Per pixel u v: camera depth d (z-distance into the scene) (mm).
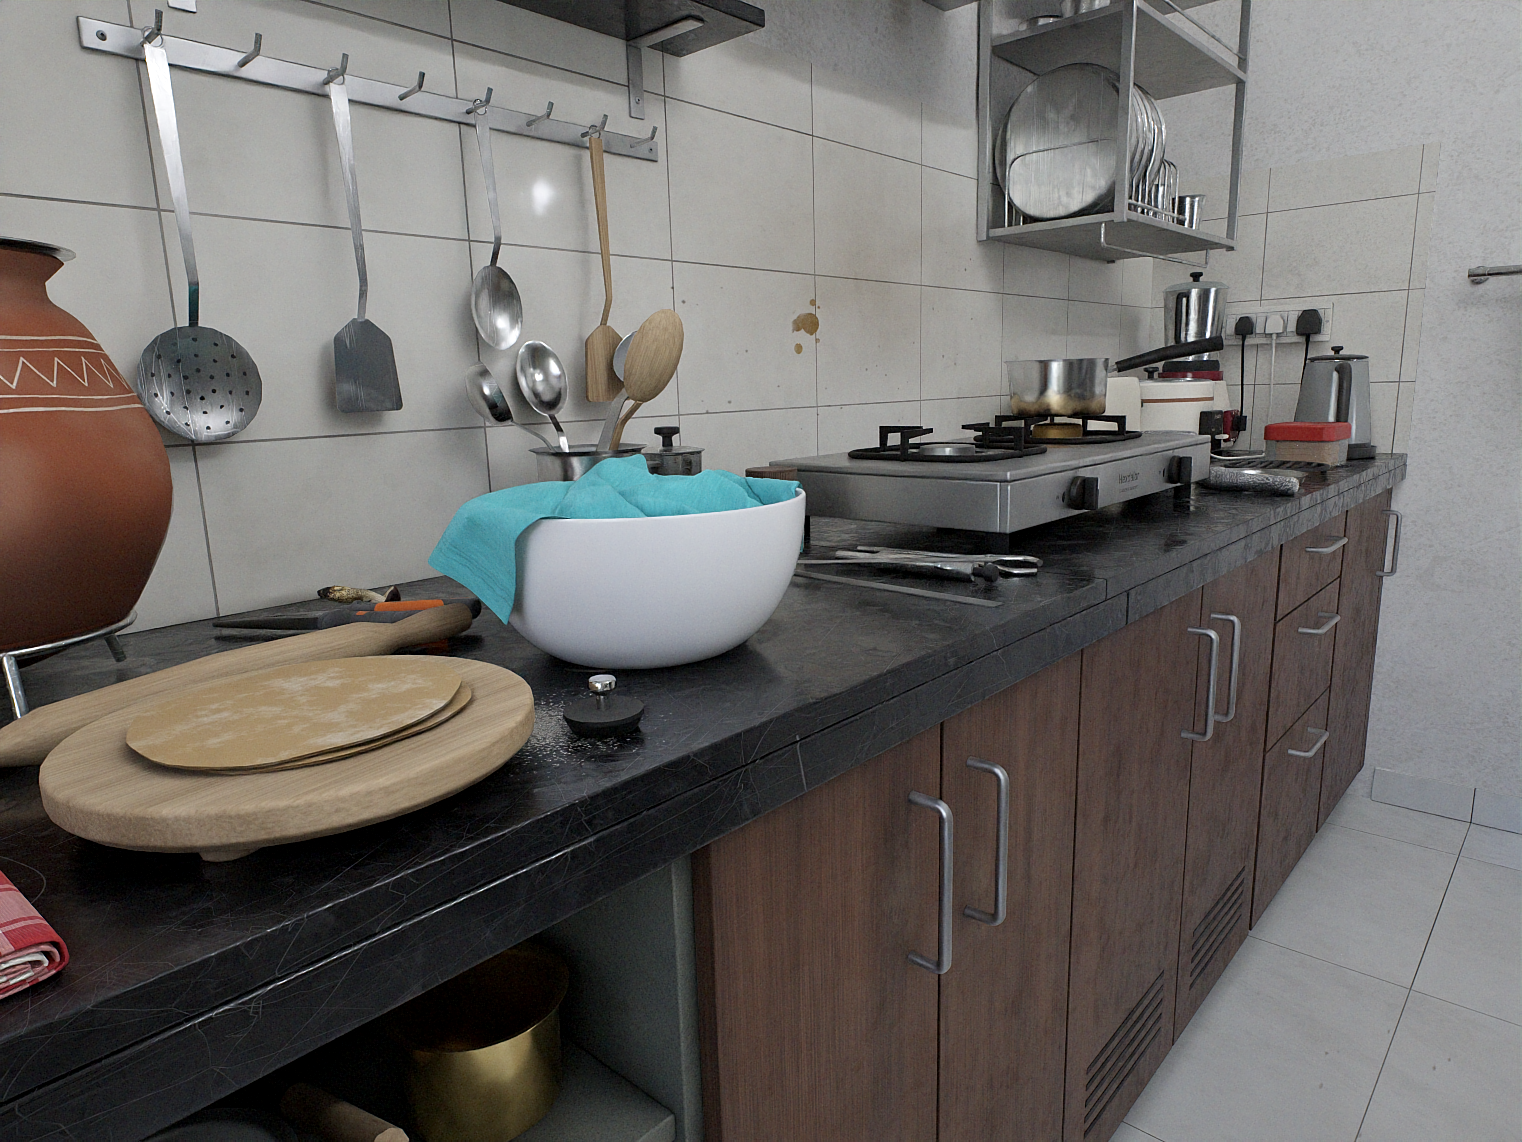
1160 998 1308
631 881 507
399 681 532
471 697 523
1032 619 831
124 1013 333
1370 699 2297
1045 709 924
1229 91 2286
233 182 861
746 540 641
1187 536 1173
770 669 680
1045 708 924
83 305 789
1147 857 1200
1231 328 2331
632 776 501
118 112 792
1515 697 2113
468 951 435
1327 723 1949
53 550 569
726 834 594
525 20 1059
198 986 350
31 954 333
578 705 578
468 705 510
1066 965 1039
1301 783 1825
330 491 957
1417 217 2081
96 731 486
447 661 594
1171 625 1168
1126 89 1587
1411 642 2227
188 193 836
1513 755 2133
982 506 1062
